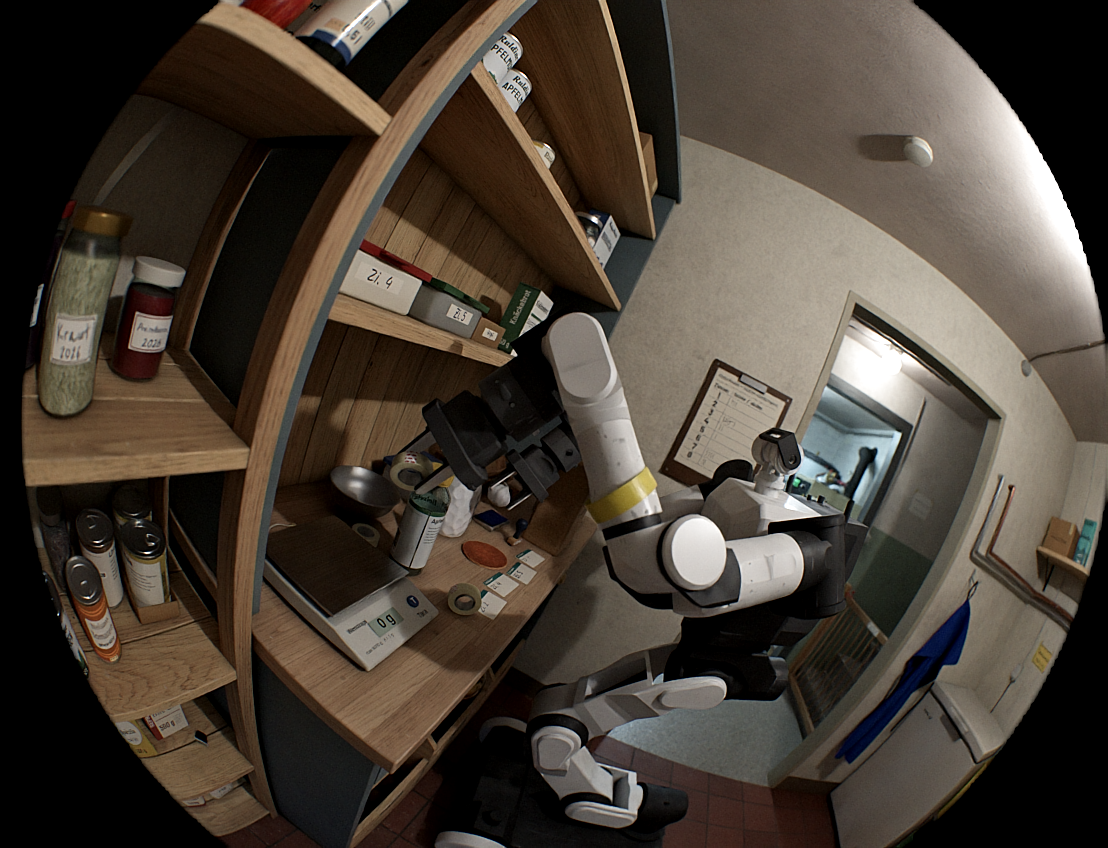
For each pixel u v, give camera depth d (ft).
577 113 2.510
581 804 2.489
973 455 6.728
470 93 1.213
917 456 7.266
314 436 2.378
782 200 4.192
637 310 4.669
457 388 3.883
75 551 0.648
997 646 2.996
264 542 1.225
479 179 2.202
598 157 3.101
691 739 5.100
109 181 0.438
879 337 6.717
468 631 1.970
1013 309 2.719
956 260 3.121
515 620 2.263
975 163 1.609
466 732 3.909
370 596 1.630
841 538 1.634
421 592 2.095
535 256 3.727
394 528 2.584
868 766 3.372
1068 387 2.214
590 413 1.470
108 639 0.499
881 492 7.523
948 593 3.538
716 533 1.343
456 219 2.650
